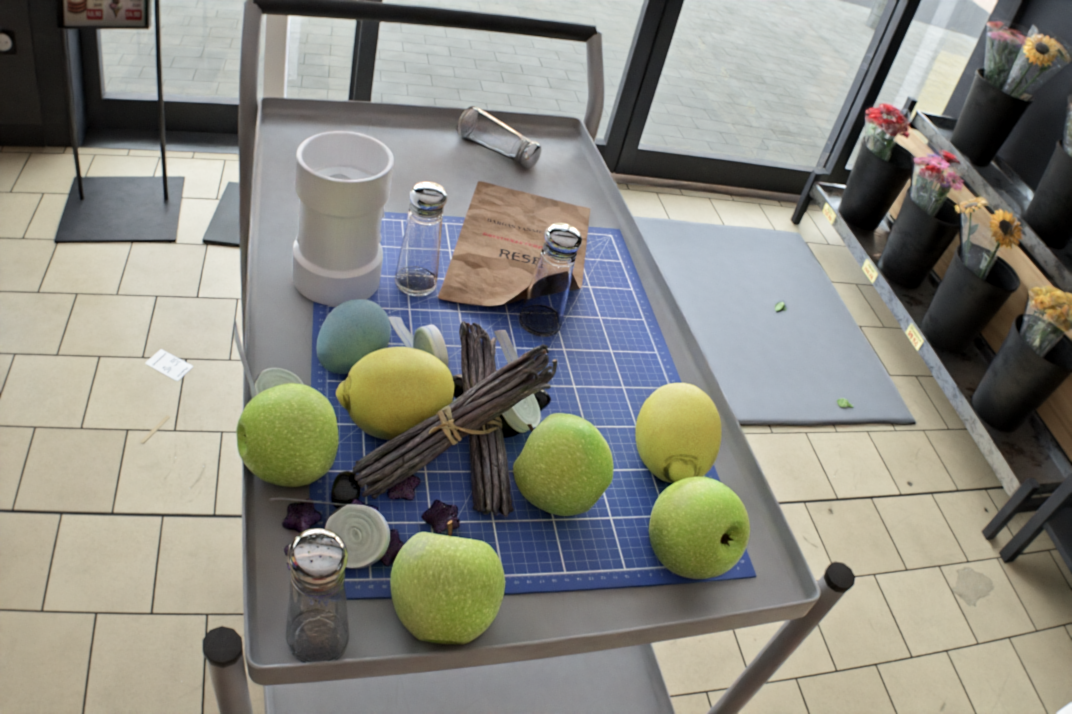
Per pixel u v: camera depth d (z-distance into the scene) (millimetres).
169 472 1621
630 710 909
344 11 1028
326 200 714
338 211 721
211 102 2482
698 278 2554
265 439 582
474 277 870
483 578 537
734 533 619
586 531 669
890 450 2183
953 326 2246
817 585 657
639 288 928
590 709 900
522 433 731
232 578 1489
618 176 2907
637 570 652
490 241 926
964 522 2042
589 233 986
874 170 2577
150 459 1631
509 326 831
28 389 1671
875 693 1612
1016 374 1982
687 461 683
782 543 703
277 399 595
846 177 3207
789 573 685
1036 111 2468
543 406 733
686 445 680
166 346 1864
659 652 1588
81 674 1273
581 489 629
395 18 1053
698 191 2971
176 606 1416
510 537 648
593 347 837
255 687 1348
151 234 2125
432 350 726
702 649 1613
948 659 1711
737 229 2823
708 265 2621
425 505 652
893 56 2757
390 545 603
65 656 1286
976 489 2147
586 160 1121
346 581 586
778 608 634
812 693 1586
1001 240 1998
